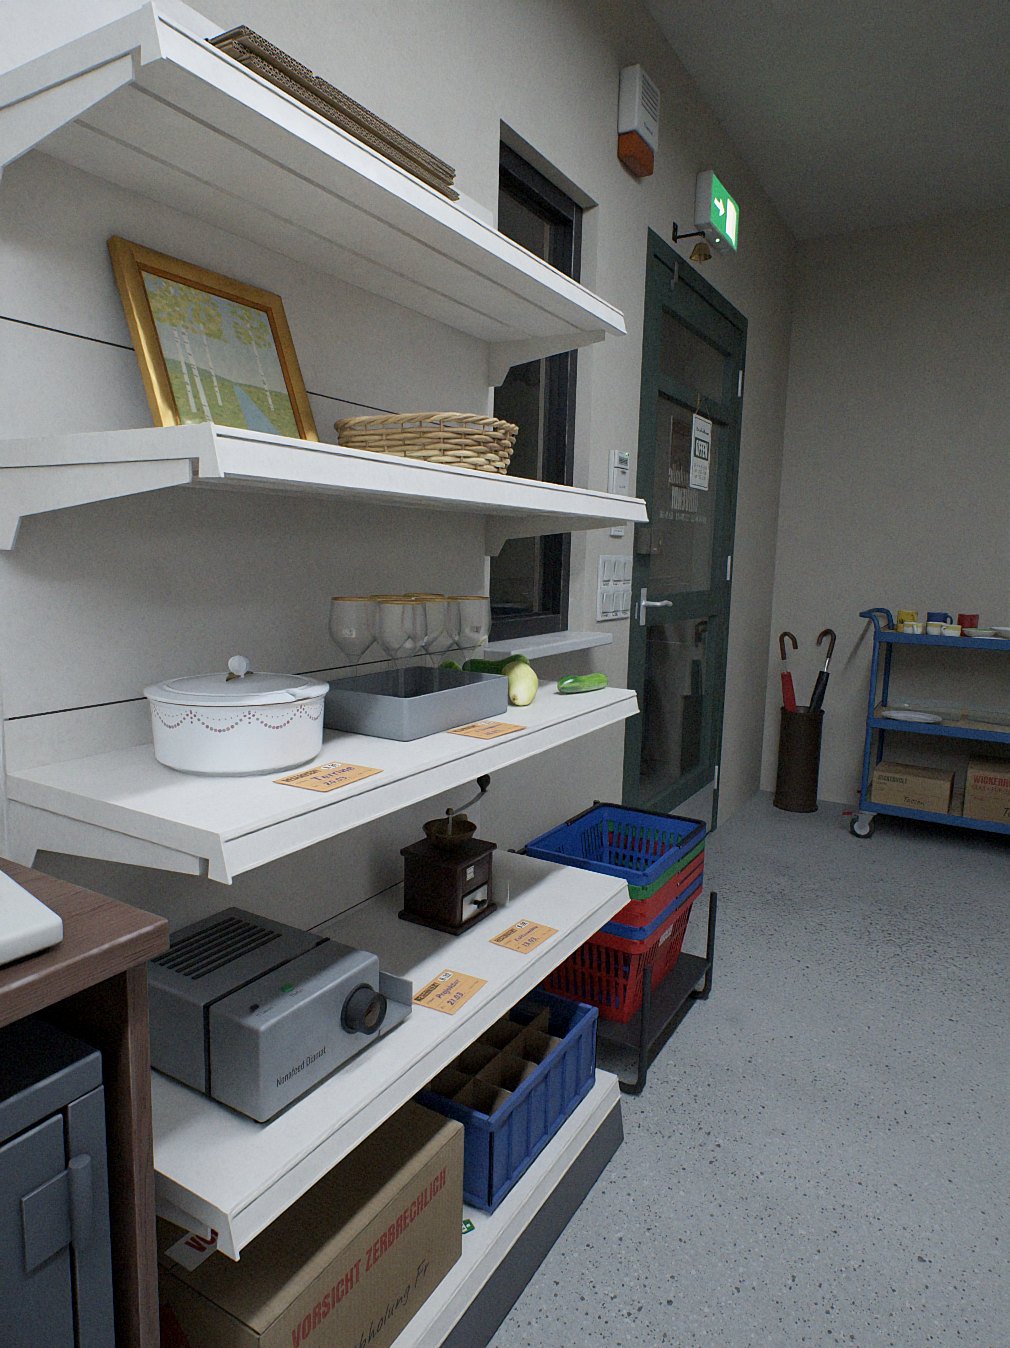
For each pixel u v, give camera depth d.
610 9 2.143
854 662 4.060
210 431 0.707
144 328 0.966
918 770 3.630
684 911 2.172
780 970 2.457
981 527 3.730
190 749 0.925
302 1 1.278
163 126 0.840
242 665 1.000
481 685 1.275
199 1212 0.831
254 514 1.204
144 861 0.823
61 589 0.968
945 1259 1.454
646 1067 1.849
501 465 1.187
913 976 2.442
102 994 0.692
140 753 1.034
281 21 1.247
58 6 0.906
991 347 3.641
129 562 1.040
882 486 3.917
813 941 2.648
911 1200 1.586
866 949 2.603
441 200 1.048
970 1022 2.205
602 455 2.345
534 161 1.954
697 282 2.874
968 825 3.389
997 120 2.868
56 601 0.964
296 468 0.791
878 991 2.352
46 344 0.928
